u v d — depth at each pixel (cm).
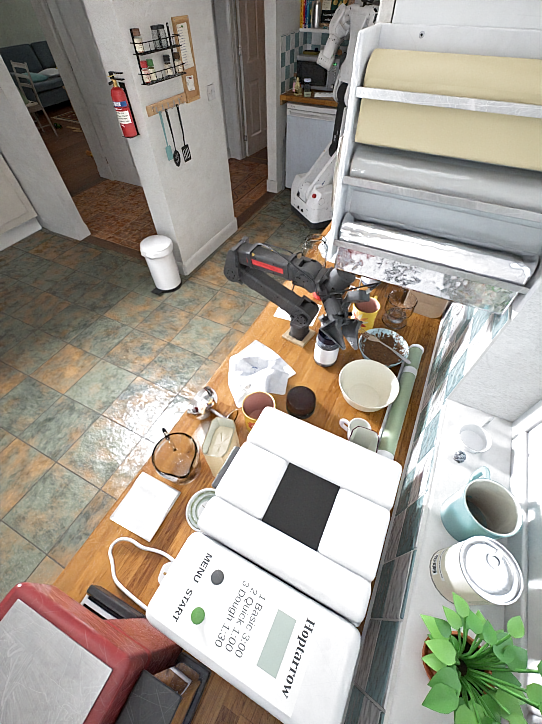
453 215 49.8
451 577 43.7
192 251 278.2
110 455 178.3
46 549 149.8
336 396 95.1
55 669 37.0
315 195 299.3
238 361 98.9
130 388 206.4
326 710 35.7
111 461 176.1
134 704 39.4
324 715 35.5
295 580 43.4
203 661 38.8
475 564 41.6
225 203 297.1
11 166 285.5
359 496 50.4
